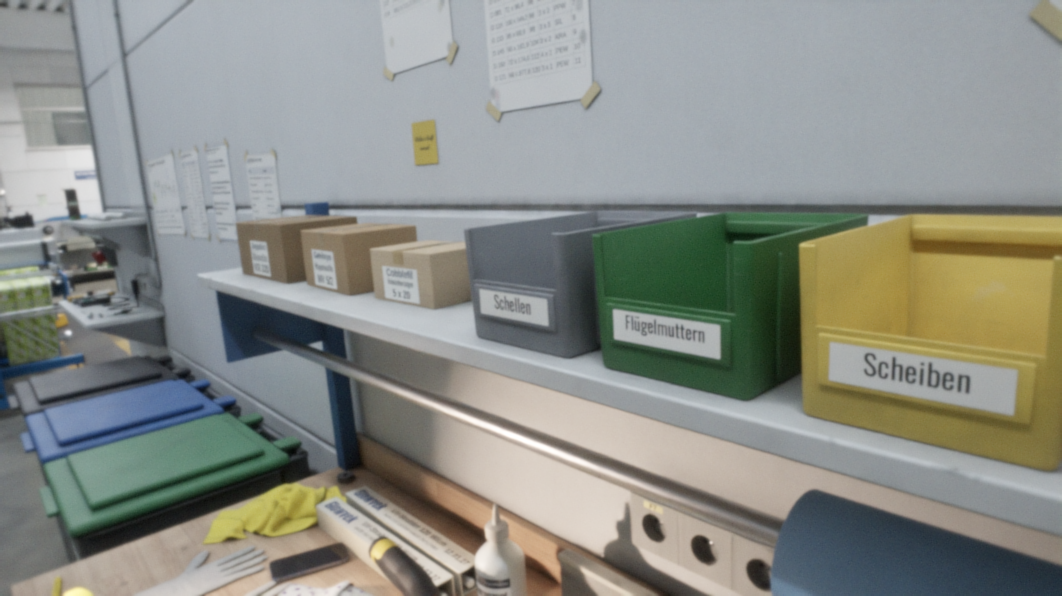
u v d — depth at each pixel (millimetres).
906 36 577
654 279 573
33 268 5263
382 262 874
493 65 986
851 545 452
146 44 2365
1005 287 480
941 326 516
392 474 1430
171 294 2709
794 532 479
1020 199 536
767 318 443
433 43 1086
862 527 459
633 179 832
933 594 407
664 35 761
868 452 362
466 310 793
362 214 1372
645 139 807
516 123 974
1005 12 520
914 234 515
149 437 1763
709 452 818
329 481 1467
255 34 1620
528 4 910
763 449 412
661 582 918
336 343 1467
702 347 455
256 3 1585
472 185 1078
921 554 426
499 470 1164
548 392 1027
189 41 2001
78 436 1807
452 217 1135
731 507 554
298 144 1542
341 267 943
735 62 702
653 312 482
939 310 516
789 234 450
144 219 2761
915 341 353
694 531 790
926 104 575
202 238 2243
